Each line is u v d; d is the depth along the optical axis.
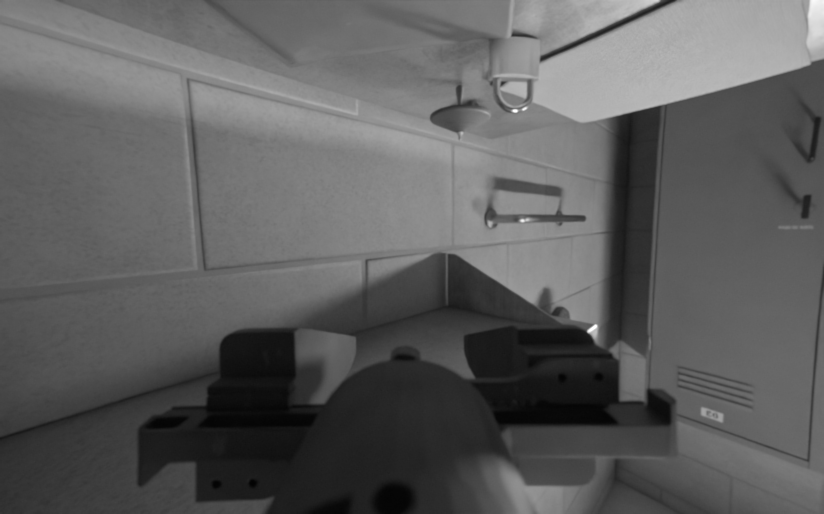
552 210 0.988
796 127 0.923
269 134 0.395
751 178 0.986
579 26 0.297
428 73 0.384
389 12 0.253
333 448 0.057
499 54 0.308
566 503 1.230
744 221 1.002
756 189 0.980
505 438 0.096
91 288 0.296
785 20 0.300
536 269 0.933
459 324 0.525
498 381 0.104
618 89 0.434
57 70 0.276
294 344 0.117
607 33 0.303
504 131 0.639
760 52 0.355
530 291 0.914
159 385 0.333
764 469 1.348
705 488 1.483
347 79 0.396
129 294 0.313
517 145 0.816
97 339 0.300
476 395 0.088
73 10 0.282
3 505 0.203
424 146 0.583
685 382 1.131
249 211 0.384
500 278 0.794
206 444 0.098
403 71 0.378
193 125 0.341
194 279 0.349
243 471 0.105
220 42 0.313
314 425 0.077
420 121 0.574
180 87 0.331
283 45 0.297
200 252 0.352
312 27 0.271
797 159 0.925
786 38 0.330
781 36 0.326
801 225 0.928
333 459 0.054
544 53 0.342
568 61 0.353
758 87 0.967
